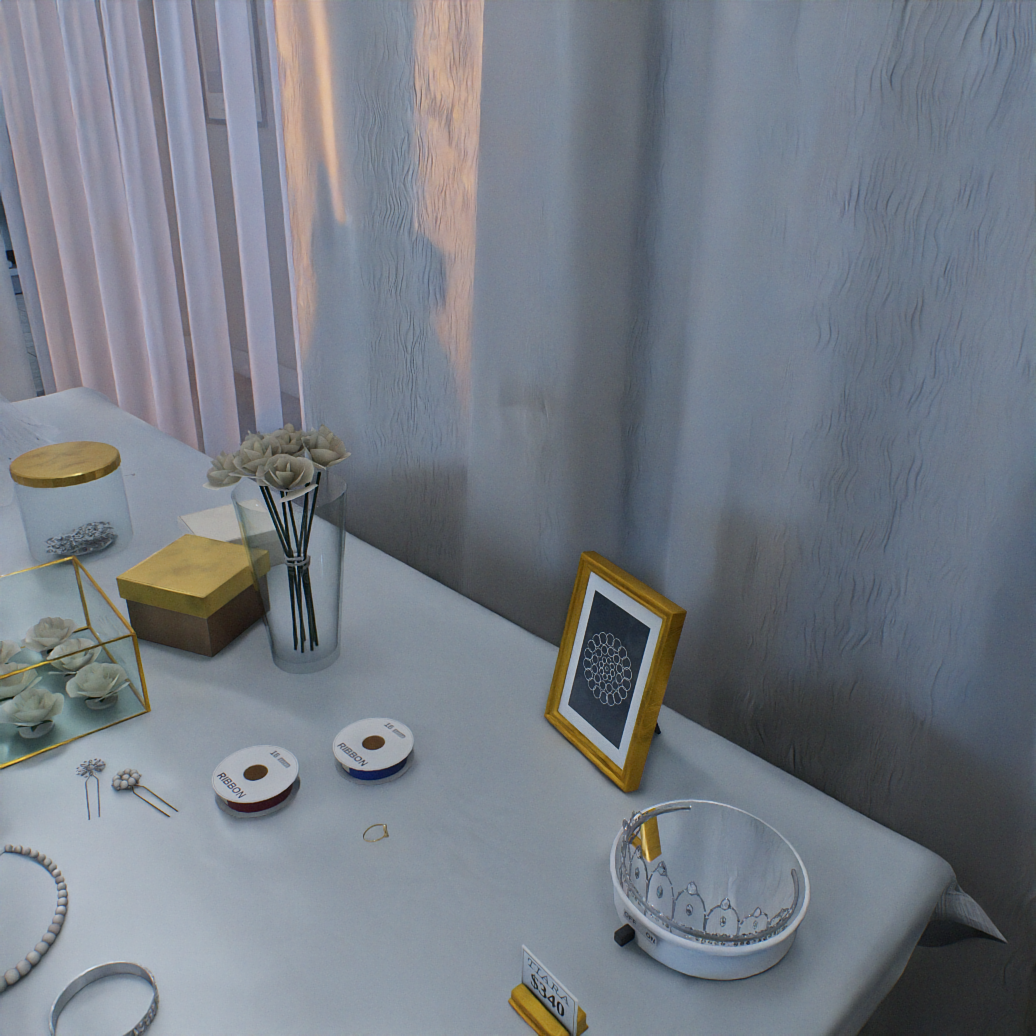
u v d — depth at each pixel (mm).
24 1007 631
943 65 727
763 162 830
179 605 993
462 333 1290
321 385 1502
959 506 808
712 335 914
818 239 813
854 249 792
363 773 834
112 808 803
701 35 907
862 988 653
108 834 776
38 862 747
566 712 896
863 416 852
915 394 834
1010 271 726
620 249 1021
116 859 751
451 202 1239
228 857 754
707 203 882
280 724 910
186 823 788
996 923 913
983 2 705
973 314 774
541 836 778
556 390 1081
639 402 1105
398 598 1130
